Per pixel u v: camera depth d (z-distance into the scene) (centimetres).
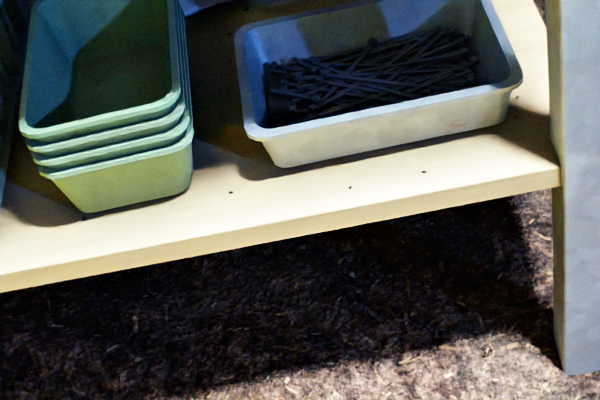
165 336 105.6
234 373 101.7
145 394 101.9
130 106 88.1
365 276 108.1
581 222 84.3
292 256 111.1
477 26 91.0
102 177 81.9
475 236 108.4
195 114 92.7
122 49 94.0
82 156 79.6
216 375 102.2
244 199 84.1
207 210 84.0
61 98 88.4
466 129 84.4
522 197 110.9
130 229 83.9
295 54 93.3
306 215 81.8
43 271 83.2
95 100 89.6
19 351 104.6
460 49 88.6
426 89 87.0
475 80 88.0
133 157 80.3
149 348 104.4
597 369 97.7
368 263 108.5
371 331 102.8
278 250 111.4
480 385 97.7
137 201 85.1
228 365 102.3
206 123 91.6
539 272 103.4
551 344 98.9
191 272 111.4
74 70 93.0
